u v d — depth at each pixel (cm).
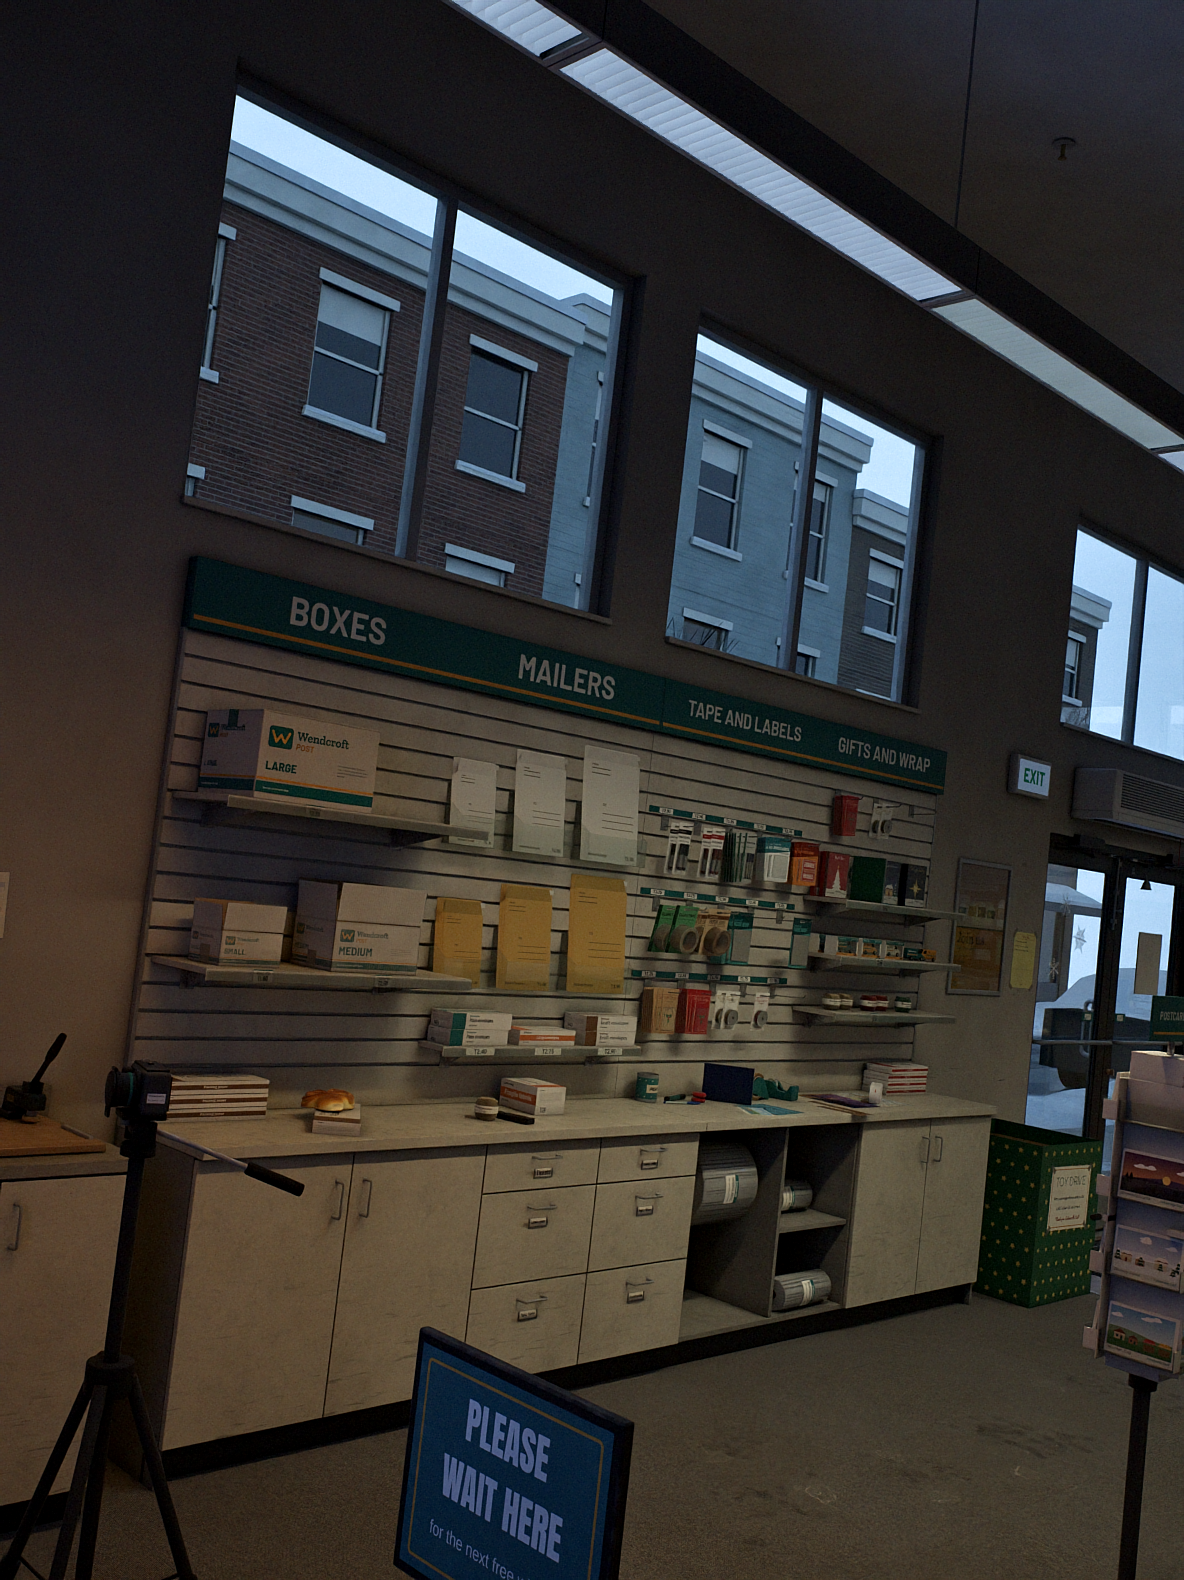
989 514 706.4
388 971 430.3
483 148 481.7
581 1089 523.9
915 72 512.5
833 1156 579.4
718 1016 564.6
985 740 710.2
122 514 398.1
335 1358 401.9
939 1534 393.0
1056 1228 655.3
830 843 624.3
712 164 293.2
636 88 268.4
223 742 406.1
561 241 515.8
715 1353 525.1
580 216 513.0
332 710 446.4
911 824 664.7
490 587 486.8
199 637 413.3
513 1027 492.6
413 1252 419.7
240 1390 381.4
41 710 384.2
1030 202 594.7
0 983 378.8
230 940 397.4
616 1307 478.8
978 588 701.5
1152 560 842.7
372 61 450.2
